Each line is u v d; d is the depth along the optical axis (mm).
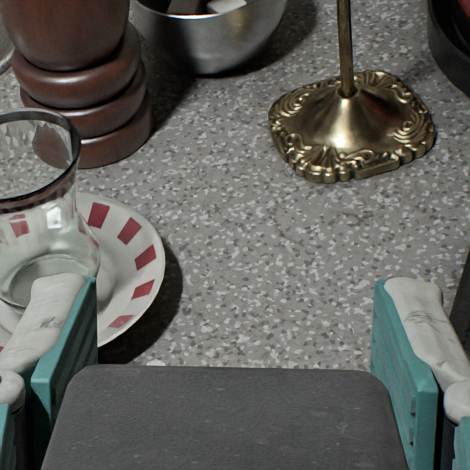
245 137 686
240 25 690
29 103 681
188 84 726
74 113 668
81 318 266
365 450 115
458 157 647
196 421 121
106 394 127
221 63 712
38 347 244
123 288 612
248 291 611
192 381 130
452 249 606
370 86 683
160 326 606
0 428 213
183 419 121
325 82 693
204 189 664
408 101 671
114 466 113
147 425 120
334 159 651
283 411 123
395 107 666
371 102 658
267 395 126
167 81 731
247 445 116
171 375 131
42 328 253
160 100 720
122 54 660
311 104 676
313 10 751
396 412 247
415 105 670
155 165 684
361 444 116
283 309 599
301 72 715
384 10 739
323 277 608
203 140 691
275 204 648
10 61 767
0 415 218
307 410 123
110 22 638
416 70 698
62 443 118
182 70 729
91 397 127
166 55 718
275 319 596
